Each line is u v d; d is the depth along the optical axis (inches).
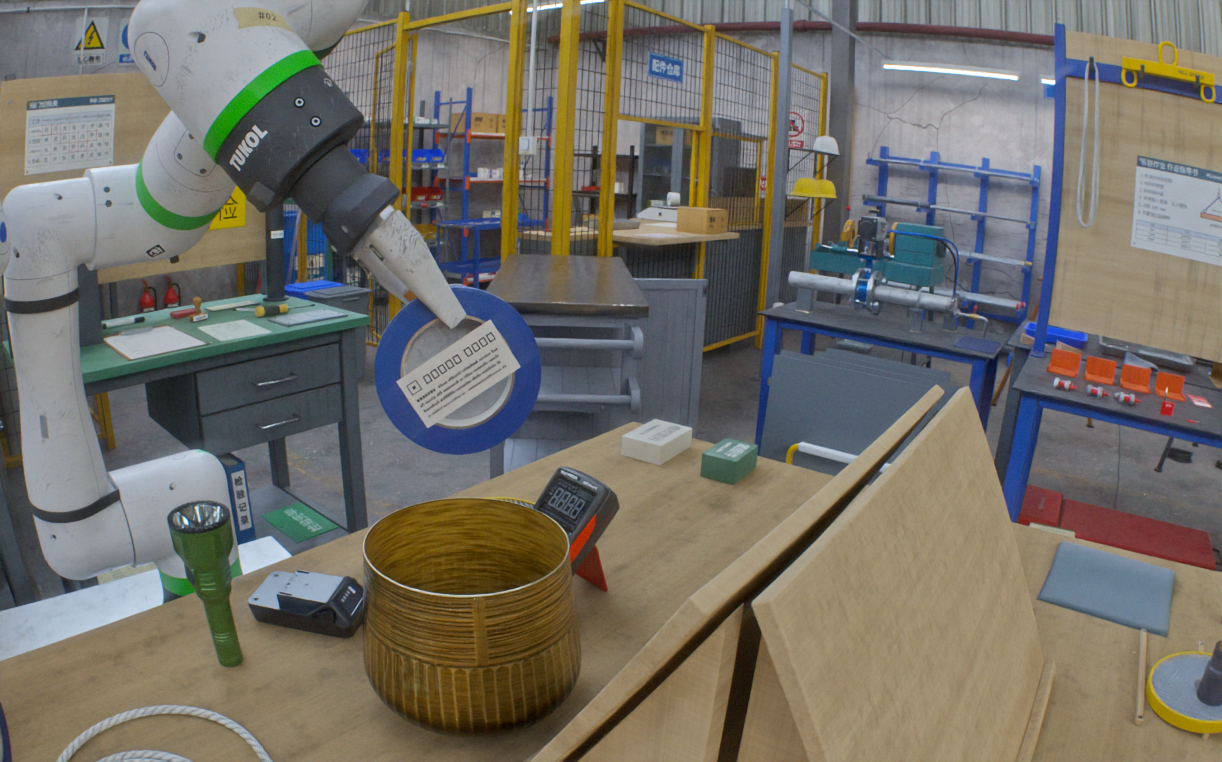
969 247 236.78
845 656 13.77
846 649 13.88
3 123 55.80
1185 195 71.19
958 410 24.47
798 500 43.88
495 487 44.01
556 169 137.83
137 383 59.76
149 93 70.33
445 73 278.13
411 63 160.68
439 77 276.26
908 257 166.47
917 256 165.07
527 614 21.96
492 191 313.38
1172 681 23.30
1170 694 22.14
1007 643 22.23
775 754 13.95
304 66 17.51
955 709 17.33
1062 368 79.22
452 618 21.06
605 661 28.33
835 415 97.36
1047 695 23.62
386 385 20.43
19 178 59.26
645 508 42.30
